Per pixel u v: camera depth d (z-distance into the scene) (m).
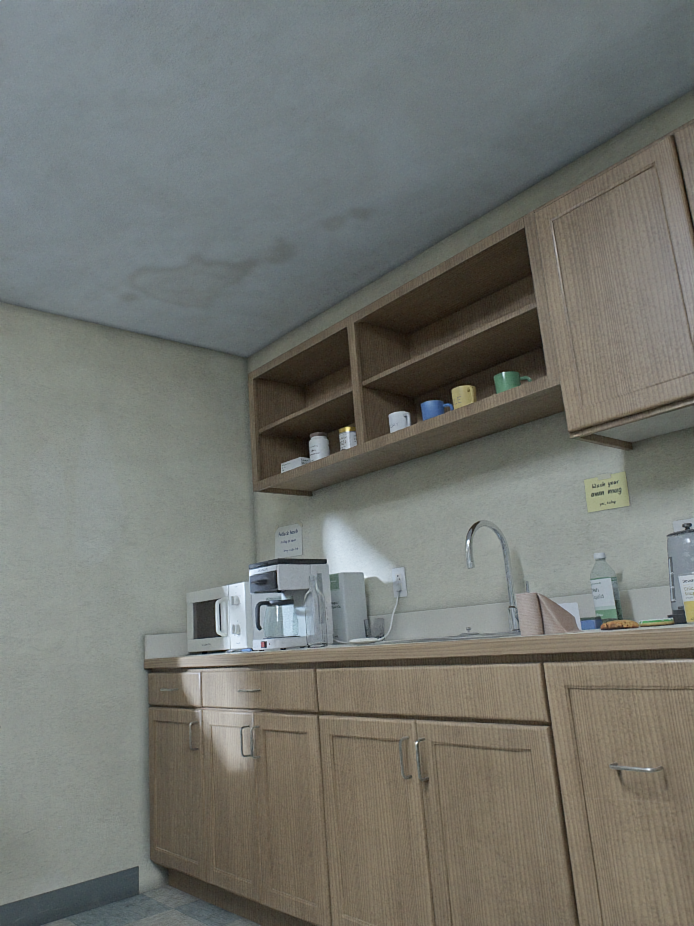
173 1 1.699
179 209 2.508
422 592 2.732
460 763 1.785
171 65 1.885
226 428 3.669
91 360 3.266
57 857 2.704
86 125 2.075
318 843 2.142
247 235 2.701
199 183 2.375
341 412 2.964
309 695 2.244
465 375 2.640
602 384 1.881
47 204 2.422
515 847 1.643
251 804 2.417
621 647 1.478
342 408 2.912
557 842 1.557
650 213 1.828
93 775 2.856
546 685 1.640
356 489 3.081
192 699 2.777
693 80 2.087
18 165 2.220
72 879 2.720
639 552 2.102
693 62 2.018
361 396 2.643
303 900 2.173
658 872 1.397
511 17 1.819
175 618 3.243
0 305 3.050
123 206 2.466
